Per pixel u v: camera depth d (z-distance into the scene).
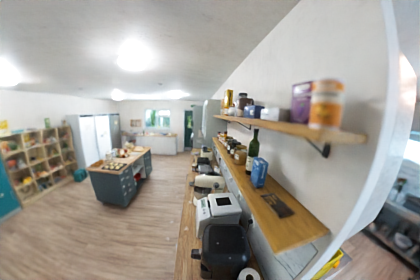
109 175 1.729
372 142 0.182
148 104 5.176
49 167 1.707
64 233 1.041
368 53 0.162
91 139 2.951
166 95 3.791
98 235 1.250
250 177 0.642
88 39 0.568
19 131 1.086
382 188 0.226
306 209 0.367
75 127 2.460
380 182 0.210
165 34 0.696
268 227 0.312
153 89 2.740
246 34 0.673
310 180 0.381
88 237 1.157
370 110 0.184
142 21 0.531
